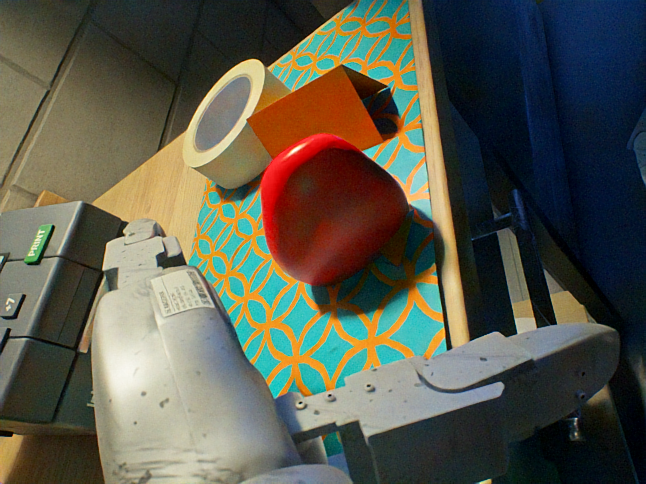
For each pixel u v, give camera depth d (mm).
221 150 364
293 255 242
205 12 1136
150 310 119
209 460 88
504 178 526
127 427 94
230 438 92
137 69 905
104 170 776
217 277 362
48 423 314
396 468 109
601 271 1016
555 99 1279
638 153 359
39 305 329
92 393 340
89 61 824
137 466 89
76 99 778
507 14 1022
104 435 97
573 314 823
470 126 463
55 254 349
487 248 367
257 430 94
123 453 91
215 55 1112
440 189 249
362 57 355
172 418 94
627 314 950
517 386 115
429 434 107
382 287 244
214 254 381
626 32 1222
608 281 998
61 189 708
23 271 352
